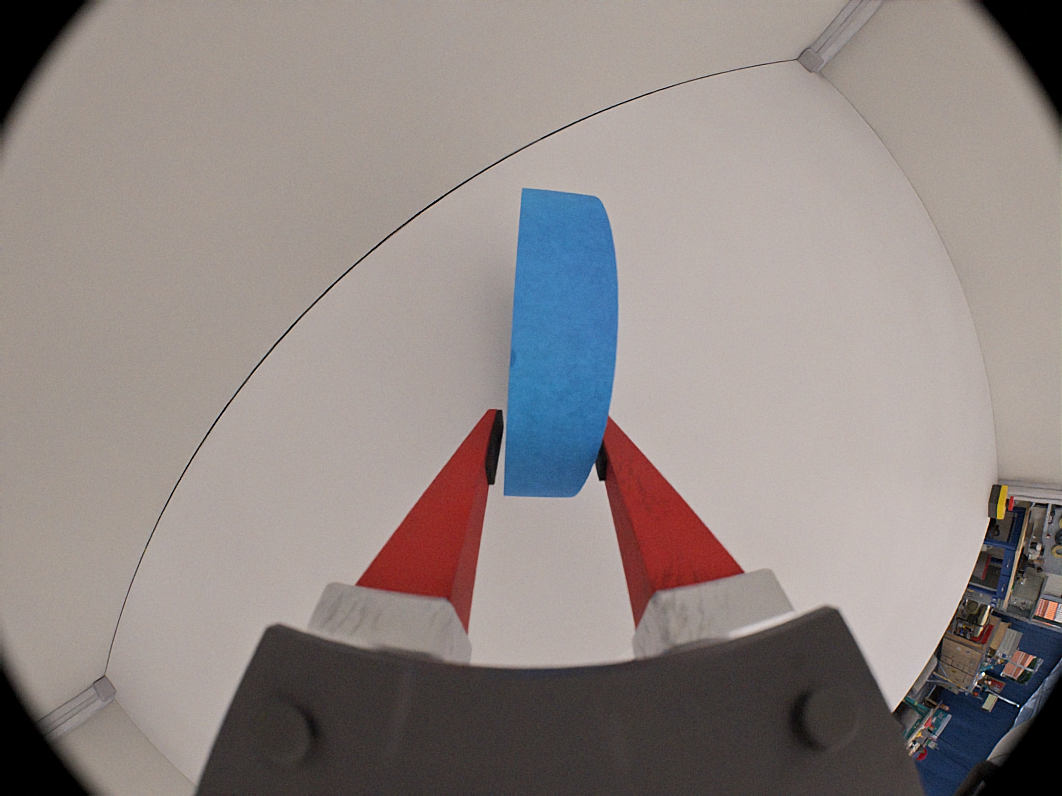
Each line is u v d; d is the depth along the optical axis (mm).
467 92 124
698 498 196
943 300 259
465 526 63
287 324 176
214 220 82
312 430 179
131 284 62
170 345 100
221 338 132
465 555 59
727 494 198
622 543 68
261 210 99
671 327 201
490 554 184
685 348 201
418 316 189
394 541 58
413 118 119
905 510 220
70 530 59
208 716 137
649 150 211
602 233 78
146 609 143
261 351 171
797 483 204
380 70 83
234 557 166
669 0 105
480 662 178
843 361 217
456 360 189
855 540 209
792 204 223
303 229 129
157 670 132
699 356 202
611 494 81
